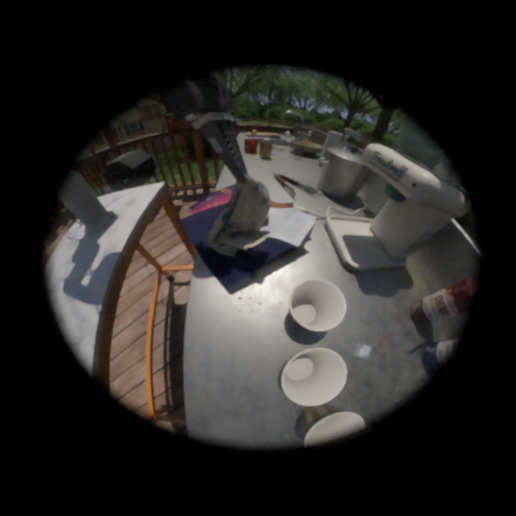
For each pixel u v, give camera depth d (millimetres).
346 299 277
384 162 171
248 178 211
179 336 928
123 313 951
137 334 876
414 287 300
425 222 212
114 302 239
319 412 121
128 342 821
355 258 324
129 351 780
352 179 417
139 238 356
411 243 260
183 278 1213
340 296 202
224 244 310
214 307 253
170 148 5568
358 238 367
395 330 234
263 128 1375
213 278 287
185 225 366
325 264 325
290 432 126
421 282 310
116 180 1129
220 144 159
